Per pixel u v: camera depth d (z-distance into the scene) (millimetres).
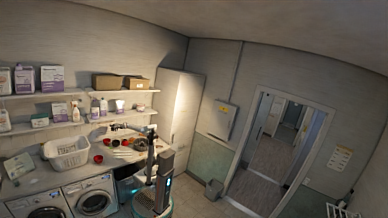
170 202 1895
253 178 3156
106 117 1675
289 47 1560
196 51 2488
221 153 2386
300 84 1560
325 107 1387
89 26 1279
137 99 2175
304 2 600
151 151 1372
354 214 825
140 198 1824
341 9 488
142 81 1900
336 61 1247
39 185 849
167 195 1670
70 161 1247
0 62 657
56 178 1016
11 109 850
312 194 1506
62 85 1163
